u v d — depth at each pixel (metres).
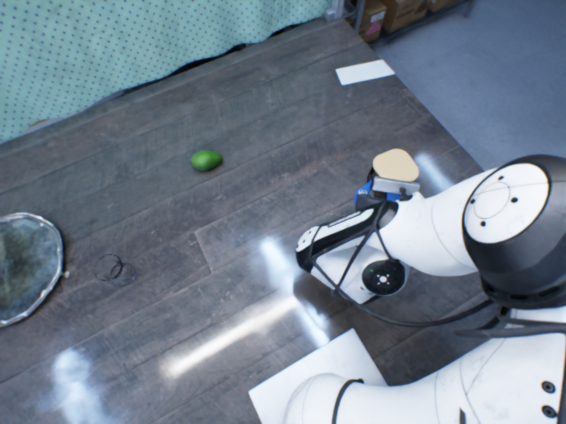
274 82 1.067
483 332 0.237
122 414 0.700
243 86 1.062
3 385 0.725
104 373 0.732
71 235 0.864
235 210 0.887
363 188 0.751
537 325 0.215
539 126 1.937
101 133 0.994
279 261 0.829
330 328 0.763
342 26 1.168
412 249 0.427
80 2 0.806
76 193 0.913
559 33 2.244
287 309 0.782
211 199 0.901
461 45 2.210
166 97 1.047
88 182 0.927
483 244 0.248
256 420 0.692
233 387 0.717
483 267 0.254
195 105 1.033
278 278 0.812
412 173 0.829
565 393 0.192
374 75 1.073
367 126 0.992
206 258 0.834
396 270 0.512
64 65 0.905
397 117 1.004
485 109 1.992
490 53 2.177
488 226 0.245
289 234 0.857
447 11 2.346
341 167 0.936
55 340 0.761
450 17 2.321
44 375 0.732
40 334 0.766
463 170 0.927
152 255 0.839
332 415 0.345
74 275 0.821
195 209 0.889
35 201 0.905
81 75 0.954
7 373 0.734
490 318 0.768
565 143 1.887
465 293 0.791
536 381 0.221
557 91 2.041
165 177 0.930
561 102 2.006
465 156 0.946
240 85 1.064
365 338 0.754
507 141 1.898
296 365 0.722
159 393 0.715
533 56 2.162
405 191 0.636
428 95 2.041
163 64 1.046
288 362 0.736
